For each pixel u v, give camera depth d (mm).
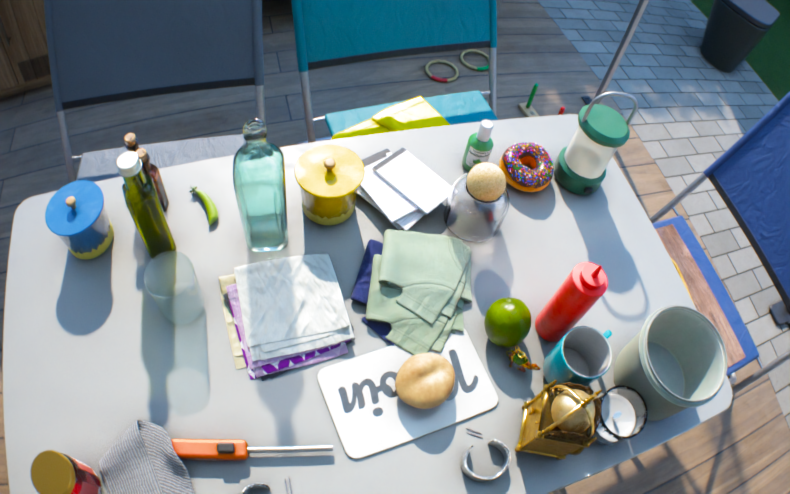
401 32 1358
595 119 898
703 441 1475
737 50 2453
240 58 1229
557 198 998
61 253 806
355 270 864
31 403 663
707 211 2013
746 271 1873
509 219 957
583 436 631
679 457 1442
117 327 755
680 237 1331
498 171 831
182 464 645
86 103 1178
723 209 2036
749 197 1213
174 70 1202
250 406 725
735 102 2509
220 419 708
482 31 1435
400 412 746
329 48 1312
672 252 1300
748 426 1513
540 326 828
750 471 1423
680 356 832
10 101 1894
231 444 664
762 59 2893
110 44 1125
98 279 792
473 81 2219
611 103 2284
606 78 2078
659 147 2175
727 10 2293
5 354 693
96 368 715
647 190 2020
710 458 1444
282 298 802
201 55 1201
